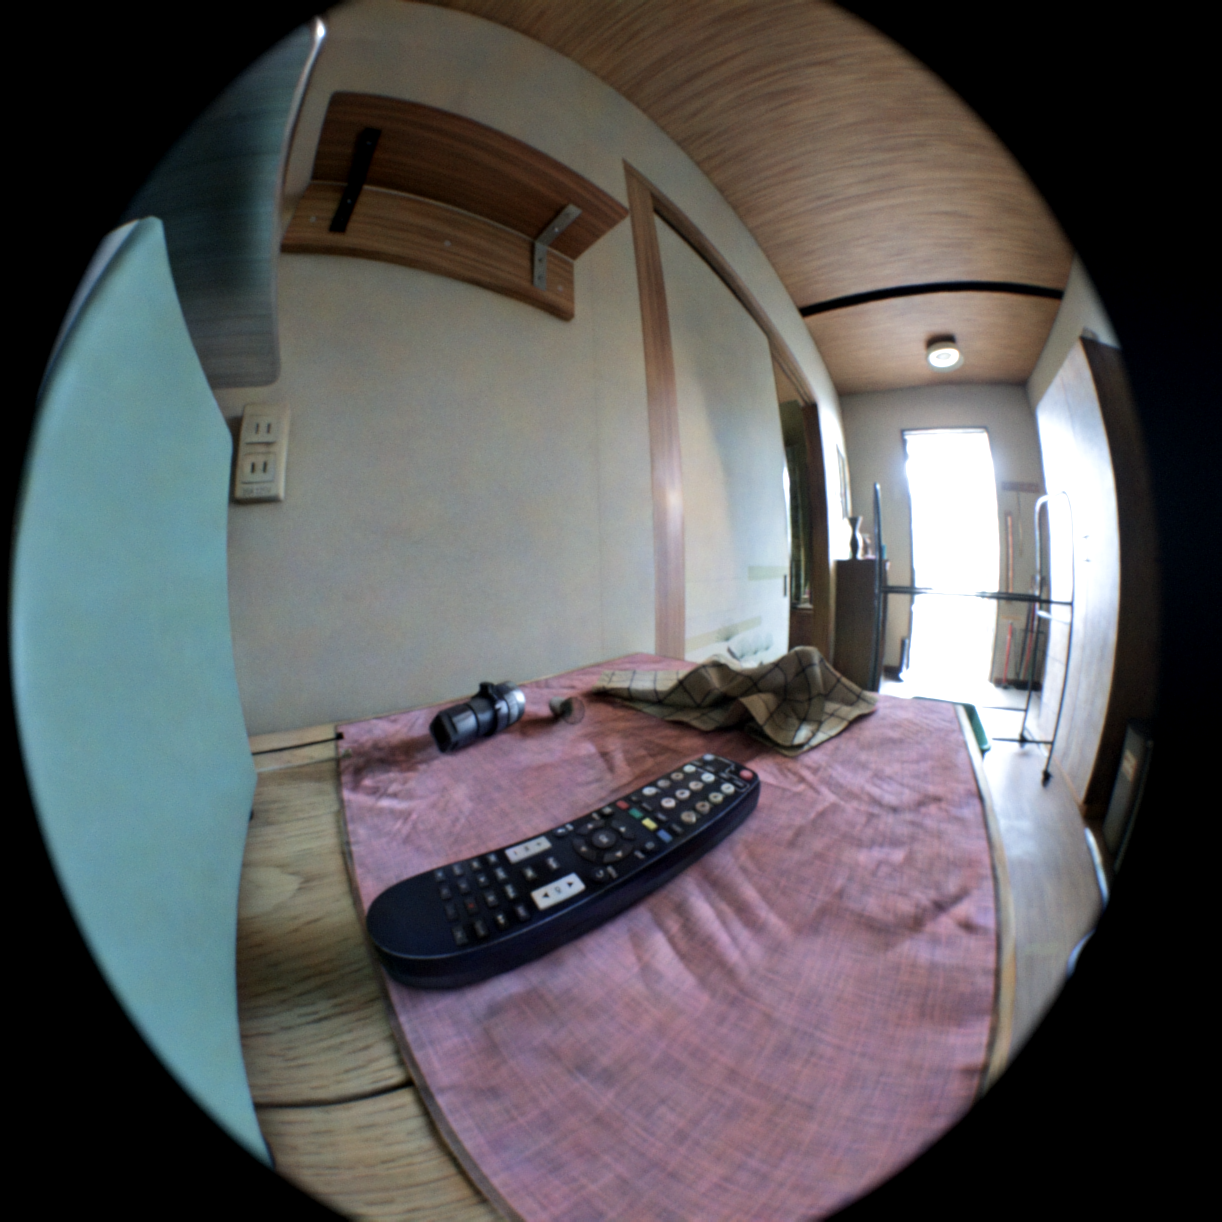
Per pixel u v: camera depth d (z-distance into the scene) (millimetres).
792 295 1559
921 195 431
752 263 1119
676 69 392
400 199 261
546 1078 53
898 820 128
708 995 77
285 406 231
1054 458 557
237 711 138
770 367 1231
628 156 565
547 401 469
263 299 91
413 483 357
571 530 511
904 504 2347
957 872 75
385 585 343
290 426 255
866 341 1739
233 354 113
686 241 796
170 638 65
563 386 486
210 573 111
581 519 523
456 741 245
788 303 1509
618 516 575
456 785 215
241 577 235
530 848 133
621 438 573
